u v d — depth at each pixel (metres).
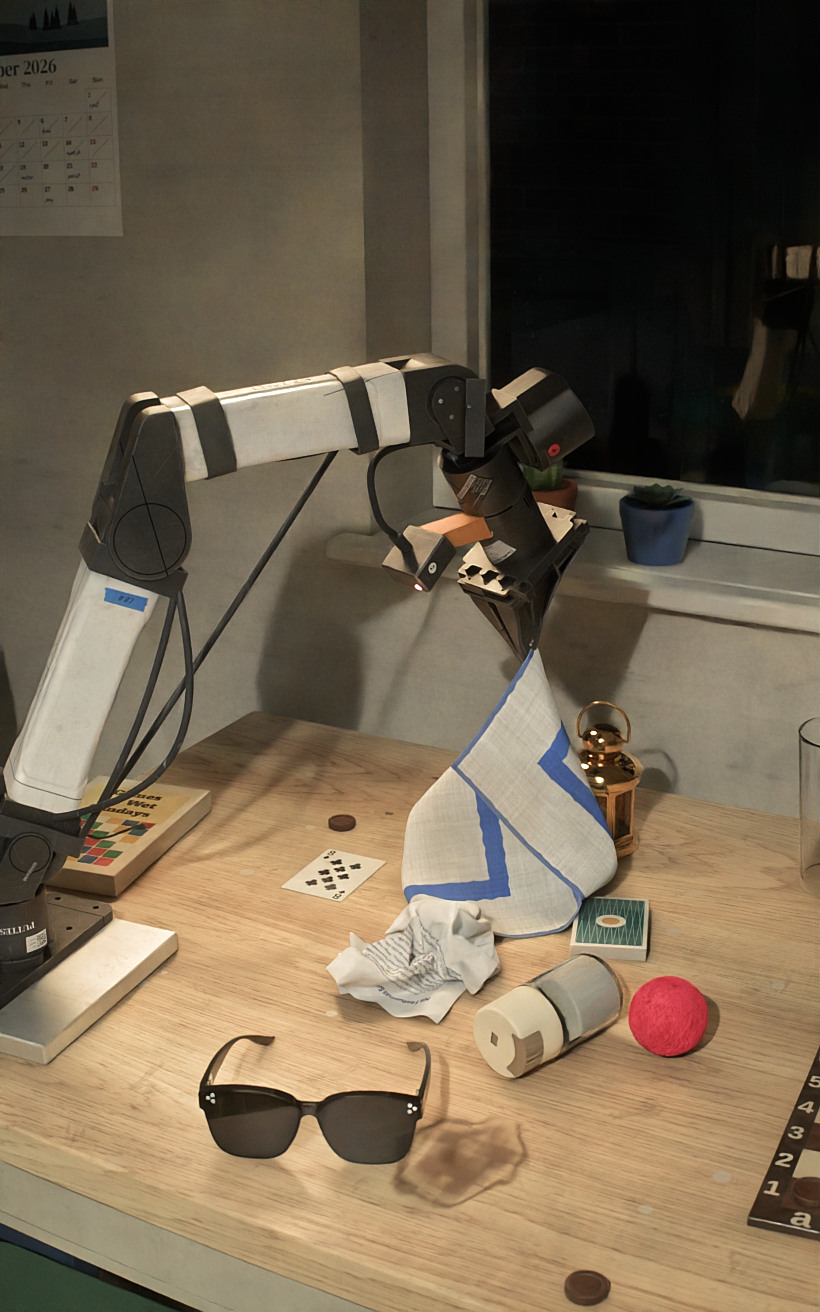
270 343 1.868
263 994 1.253
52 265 1.995
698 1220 0.977
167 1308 1.318
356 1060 1.162
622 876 1.439
